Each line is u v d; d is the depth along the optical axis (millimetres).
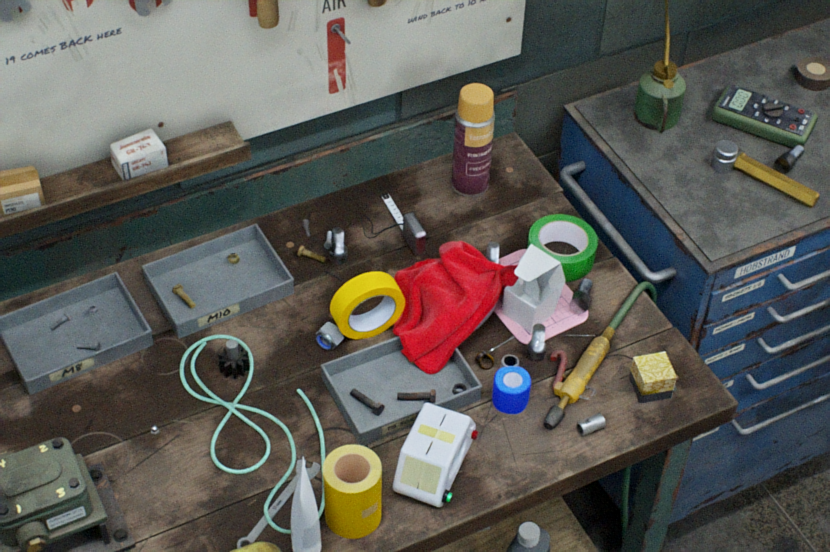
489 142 2322
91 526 1864
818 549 2980
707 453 2705
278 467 2012
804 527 3016
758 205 2337
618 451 2045
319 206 2375
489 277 2178
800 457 2937
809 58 2566
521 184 2424
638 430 2072
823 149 2436
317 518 1858
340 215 2361
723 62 2593
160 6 1938
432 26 2210
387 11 2143
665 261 2360
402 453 1936
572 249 2321
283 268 2230
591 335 2190
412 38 2207
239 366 2107
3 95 1917
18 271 2187
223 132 2124
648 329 2207
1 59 1876
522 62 2425
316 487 1990
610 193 2459
